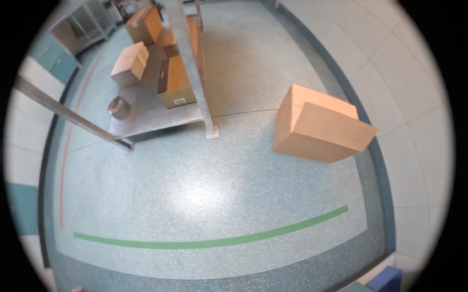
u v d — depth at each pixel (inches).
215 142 36.38
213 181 33.60
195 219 31.07
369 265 23.85
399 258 18.05
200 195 32.69
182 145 36.34
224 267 27.57
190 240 29.59
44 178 33.30
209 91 41.18
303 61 45.73
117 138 28.94
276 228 30.05
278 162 34.58
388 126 26.04
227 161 34.92
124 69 27.84
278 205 31.61
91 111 41.78
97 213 30.81
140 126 28.69
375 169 32.53
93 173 34.41
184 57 13.88
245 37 50.25
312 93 25.81
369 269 22.34
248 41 49.22
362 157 34.27
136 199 32.35
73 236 27.82
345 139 21.44
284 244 28.80
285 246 28.64
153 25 35.31
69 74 45.53
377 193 30.69
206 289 25.71
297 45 49.15
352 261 25.48
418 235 14.43
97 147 36.98
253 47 47.83
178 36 11.11
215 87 41.59
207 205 32.01
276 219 30.68
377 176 31.73
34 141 28.37
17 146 19.71
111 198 32.28
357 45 28.06
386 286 17.01
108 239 28.71
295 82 42.16
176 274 26.84
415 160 18.16
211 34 51.54
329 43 39.73
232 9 61.33
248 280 26.38
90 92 45.32
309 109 19.78
